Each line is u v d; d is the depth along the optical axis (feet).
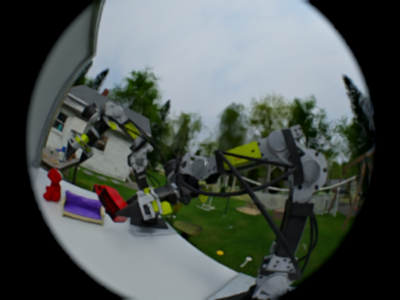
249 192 0.405
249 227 7.801
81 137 0.809
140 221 1.456
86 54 1.278
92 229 0.694
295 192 0.455
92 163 10.875
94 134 1.011
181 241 1.344
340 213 5.374
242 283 0.453
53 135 6.352
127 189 10.871
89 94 18.603
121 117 1.309
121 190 9.551
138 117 30.807
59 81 0.847
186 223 4.641
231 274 0.655
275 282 0.190
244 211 13.723
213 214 10.880
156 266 0.645
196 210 11.467
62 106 7.291
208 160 0.875
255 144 0.700
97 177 9.522
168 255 0.911
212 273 0.683
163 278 0.493
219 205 16.062
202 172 0.824
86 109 0.902
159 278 0.478
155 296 0.234
